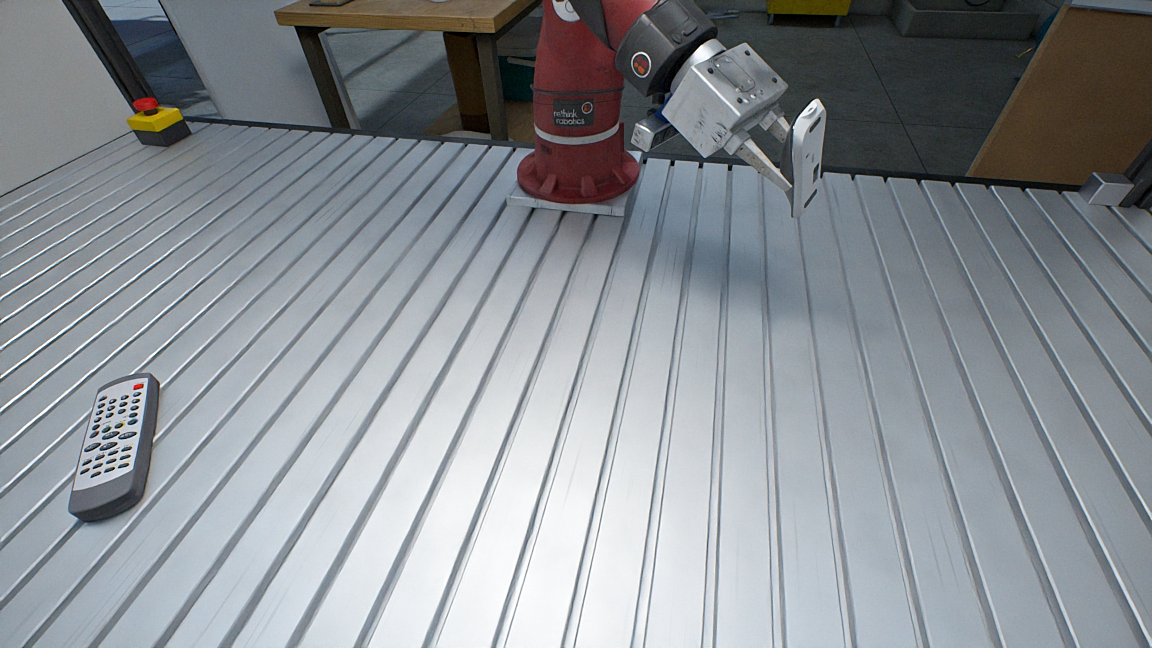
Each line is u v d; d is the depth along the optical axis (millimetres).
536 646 376
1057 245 700
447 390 553
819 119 473
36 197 900
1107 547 412
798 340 588
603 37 530
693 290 658
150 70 3856
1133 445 477
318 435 517
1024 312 621
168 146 1035
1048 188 812
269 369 591
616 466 480
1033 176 1676
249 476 486
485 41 1454
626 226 791
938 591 393
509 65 2458
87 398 562
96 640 393
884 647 368
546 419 521
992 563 406
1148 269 657
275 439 515
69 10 962
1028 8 3644
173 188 909
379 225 796
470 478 476
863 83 3168
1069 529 423
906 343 584
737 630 379
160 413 544
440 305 661
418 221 800
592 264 705
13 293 710
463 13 1417
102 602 408
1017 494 447
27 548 442
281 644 382
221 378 577
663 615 388
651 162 915
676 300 646
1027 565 404
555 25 665
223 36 1763
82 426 535
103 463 476
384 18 1451
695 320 618
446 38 2024
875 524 432
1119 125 1484
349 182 911
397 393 552
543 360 581
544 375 564
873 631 375
